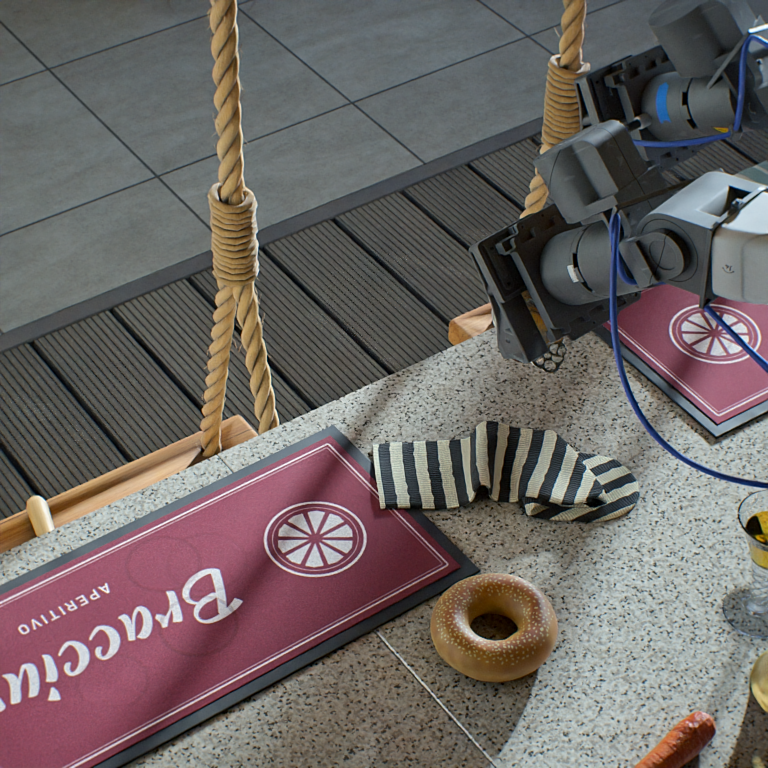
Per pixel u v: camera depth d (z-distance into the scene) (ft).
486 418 5.691
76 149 11.954
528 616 4.972
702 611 5.129
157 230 11.338
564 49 6.499
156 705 4.856
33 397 10.228
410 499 5.404
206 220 11.416
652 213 4.195
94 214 11.450
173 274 11.027
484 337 5.970
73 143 12.003
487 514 5.393
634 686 4.935
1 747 4.754
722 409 5.710
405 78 12.596
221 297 6.291
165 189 11.646
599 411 5.719
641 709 4.879
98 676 4.925
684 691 4.924
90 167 11.811
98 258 11.132
